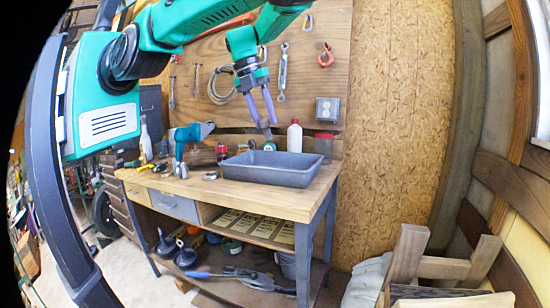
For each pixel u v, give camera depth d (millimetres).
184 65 923
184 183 603
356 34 816
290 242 650
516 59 356
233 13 164
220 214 776
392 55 824
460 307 361
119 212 1044
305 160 795
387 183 1108
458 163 844
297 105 904
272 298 918
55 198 88
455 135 818
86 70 85
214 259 1117
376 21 757
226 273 991
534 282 309
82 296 116
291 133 859
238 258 1160
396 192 1115
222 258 1137
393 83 886
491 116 648
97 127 152
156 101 1054
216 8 133
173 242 1133
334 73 804
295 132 857
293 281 1041
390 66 852
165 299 962
